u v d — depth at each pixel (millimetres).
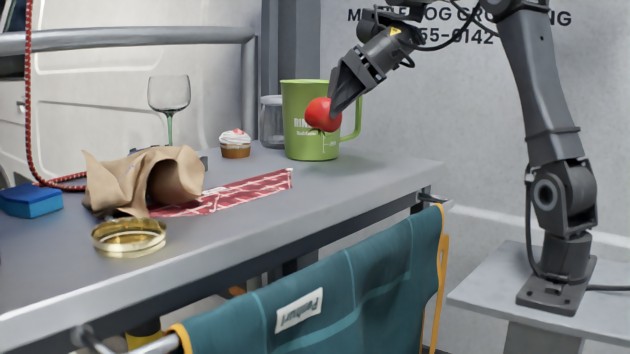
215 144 1748
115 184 617
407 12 1235
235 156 1002
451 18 1164
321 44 1402
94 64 2227
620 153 965
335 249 1484
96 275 457
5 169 3492
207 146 1775
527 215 596
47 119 2712
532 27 582
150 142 1999
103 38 872
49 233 560
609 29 938
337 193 767
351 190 784
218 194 748
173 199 681
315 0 1197
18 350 391
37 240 534
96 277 453
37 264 469
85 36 839
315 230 695
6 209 616
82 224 599
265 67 1184
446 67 1186
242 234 589
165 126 1899
